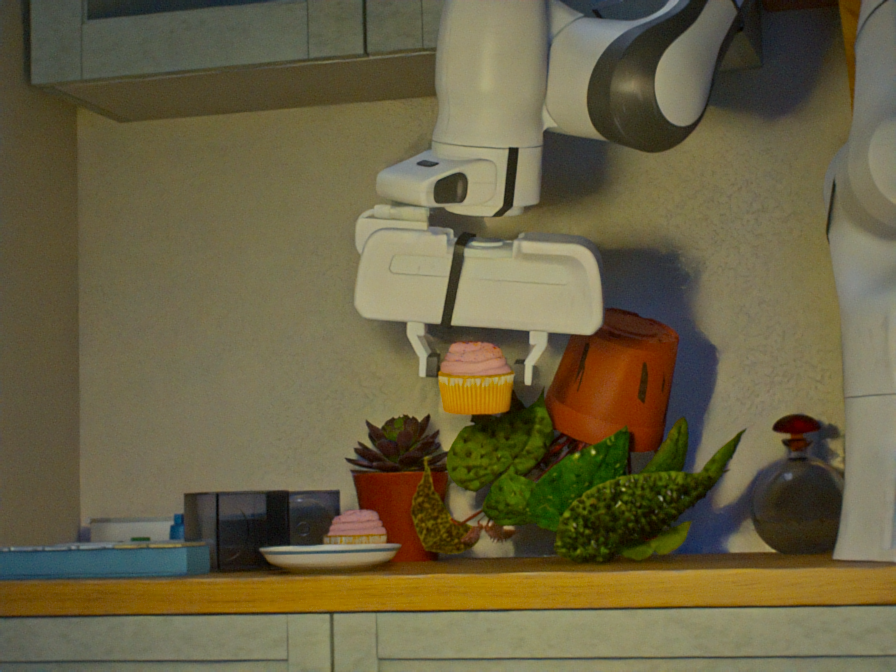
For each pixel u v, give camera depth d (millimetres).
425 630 1610
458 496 2145
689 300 2094
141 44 2051
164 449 2244
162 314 2258
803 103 2079
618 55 1471
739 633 1541
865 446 1657
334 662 1630
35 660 1703
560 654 1578
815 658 1532
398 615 1618
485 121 1492
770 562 1681
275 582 1649
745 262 2082
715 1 1511
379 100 2206
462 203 1489
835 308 2052
